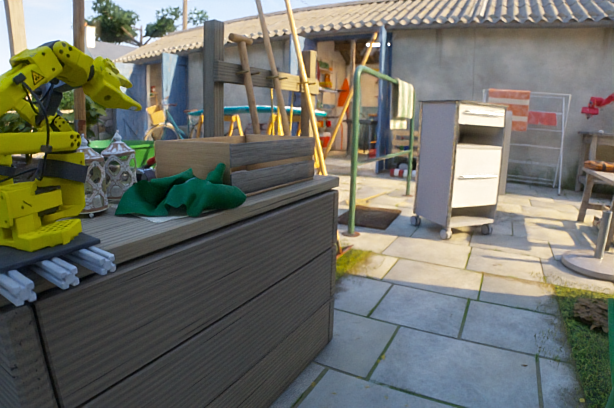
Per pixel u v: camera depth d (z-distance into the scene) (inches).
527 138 180.35
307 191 37.62
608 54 153.24
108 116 341.78
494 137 91.63
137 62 302.11
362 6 265.06
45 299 15.39
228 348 28.46
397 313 55.40
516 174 186.77
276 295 34.06
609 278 64.15
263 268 31.59
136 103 21.03
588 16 150.66
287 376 38.12
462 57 188.34
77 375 16.99
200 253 24.56
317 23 236.63
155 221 23.55
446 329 50.52
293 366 39.07
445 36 190.20
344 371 41.99
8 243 14.84
